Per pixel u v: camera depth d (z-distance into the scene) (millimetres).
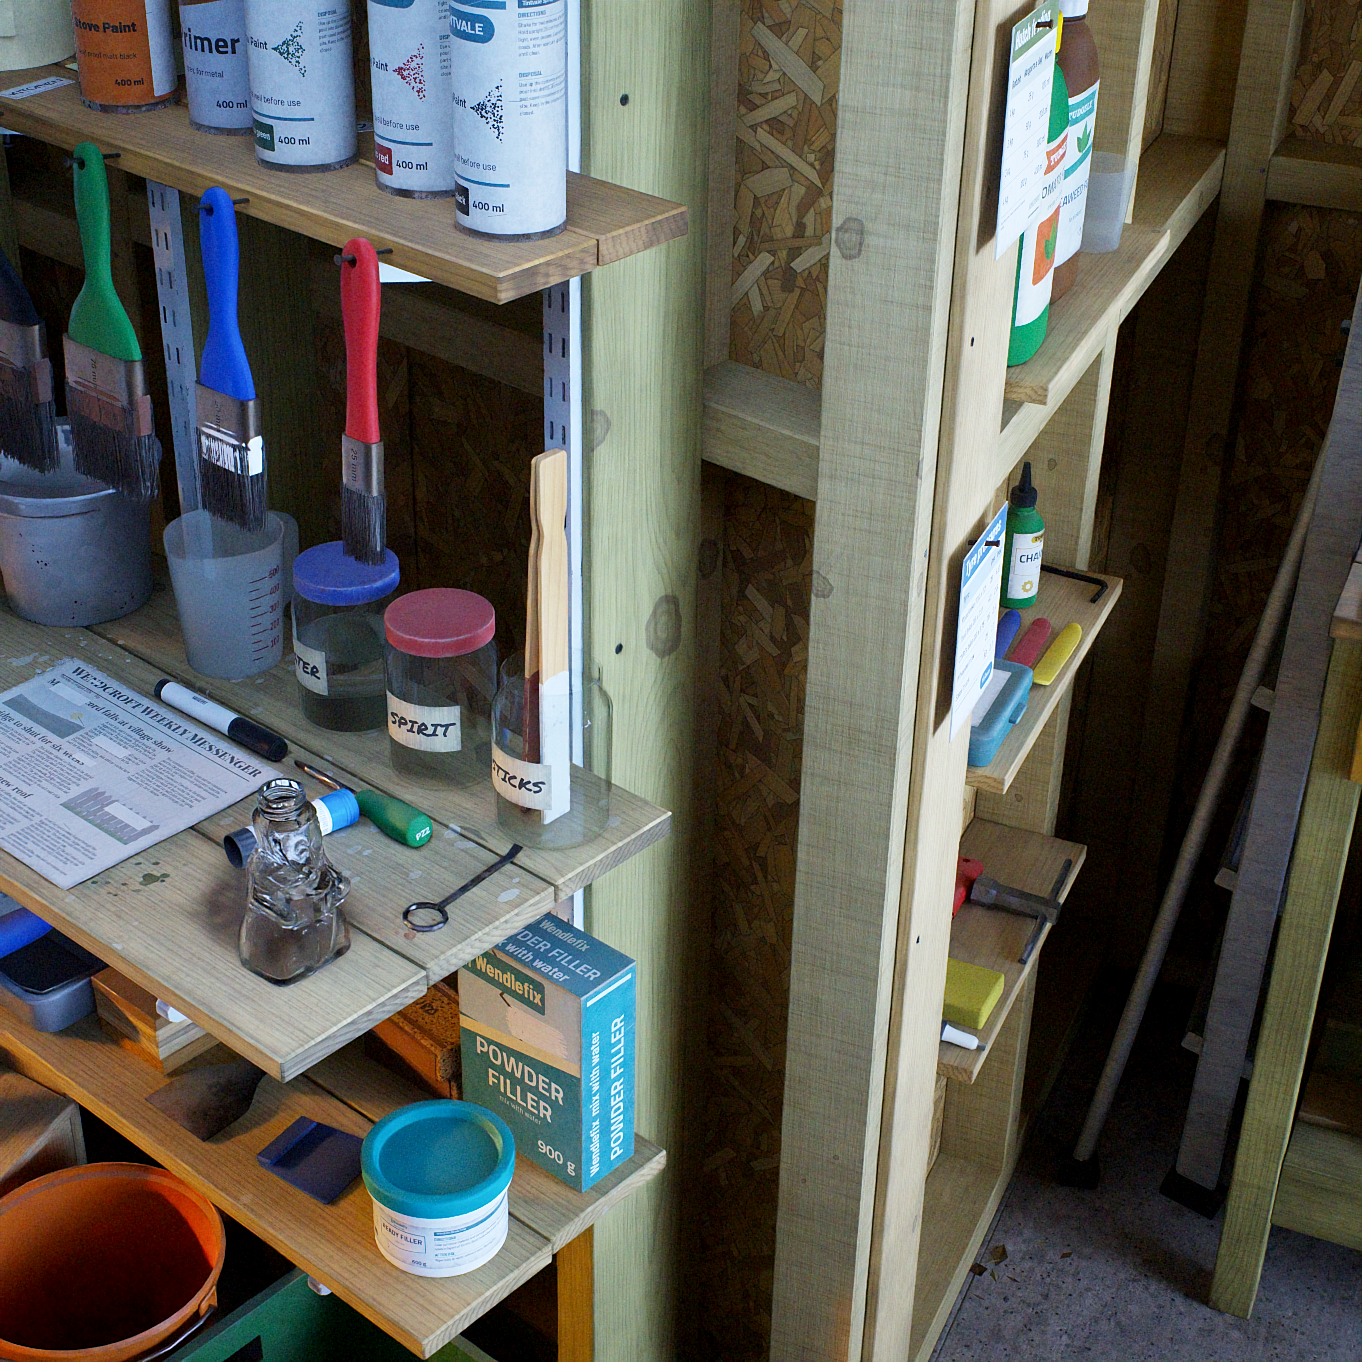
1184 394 2505
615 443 1557
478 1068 1754
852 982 1741
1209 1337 2339
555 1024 1660
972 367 1524
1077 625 1980
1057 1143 2589
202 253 1392
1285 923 2114
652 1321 2049
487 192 1297
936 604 1590
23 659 1773
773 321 1647
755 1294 2126
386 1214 1631
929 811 1700
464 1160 1647
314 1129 1778
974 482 1601
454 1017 1813
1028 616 2011
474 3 1244
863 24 1381
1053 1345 2325
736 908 1929
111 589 1812
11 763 1640
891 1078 1813
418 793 1619
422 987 1445
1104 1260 2431
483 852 1557
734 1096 2031
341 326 1988
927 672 1619
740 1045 1997
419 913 1495
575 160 1440
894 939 1741
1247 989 2285
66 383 1539
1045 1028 2692
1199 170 2268
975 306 1495
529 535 1925
